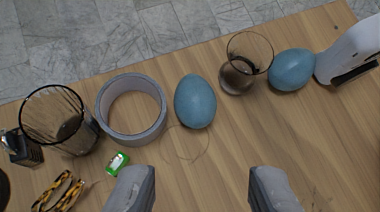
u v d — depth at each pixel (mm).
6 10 1327
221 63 443
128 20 1370
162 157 391
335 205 392
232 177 391
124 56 1310
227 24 1415
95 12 1367
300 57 392
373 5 1538
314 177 402
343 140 423
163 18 1392
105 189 371
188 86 367
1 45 1272
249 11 1451
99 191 370
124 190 93
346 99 444
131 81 384
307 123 426
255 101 429
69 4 1368
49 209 343
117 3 1394
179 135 402
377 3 1545
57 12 1349
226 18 1425
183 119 369
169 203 373
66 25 1332
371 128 433
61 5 1362
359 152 419
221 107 421
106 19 1361
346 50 362
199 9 1427
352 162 414
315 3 1506
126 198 88
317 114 432
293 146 413
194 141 402
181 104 363
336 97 444
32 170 370
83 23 1343
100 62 1291
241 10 1449
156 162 388
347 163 412
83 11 1363
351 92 449
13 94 1209
